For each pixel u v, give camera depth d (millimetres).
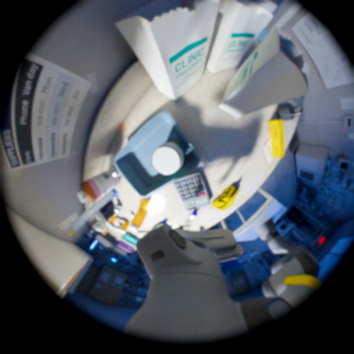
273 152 222
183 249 57
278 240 156
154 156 149
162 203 279
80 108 73
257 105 113
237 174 251
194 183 242
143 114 213
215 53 110
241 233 330
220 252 77
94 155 173
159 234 67
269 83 59
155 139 228
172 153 147
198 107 209
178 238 72
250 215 1516
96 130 136
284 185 1341
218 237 114
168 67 81
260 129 216
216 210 287
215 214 293
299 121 746
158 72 109
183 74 122
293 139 1003
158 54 54
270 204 280
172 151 146
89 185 130
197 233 137
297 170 1118
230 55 109
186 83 164
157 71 106
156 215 298
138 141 214
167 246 57
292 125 199
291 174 1268
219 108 208
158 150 146
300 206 1289
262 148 230
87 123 111
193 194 246
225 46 78
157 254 50
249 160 240
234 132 222
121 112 180
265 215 299
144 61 79
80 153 128
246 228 319
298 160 991
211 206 281
